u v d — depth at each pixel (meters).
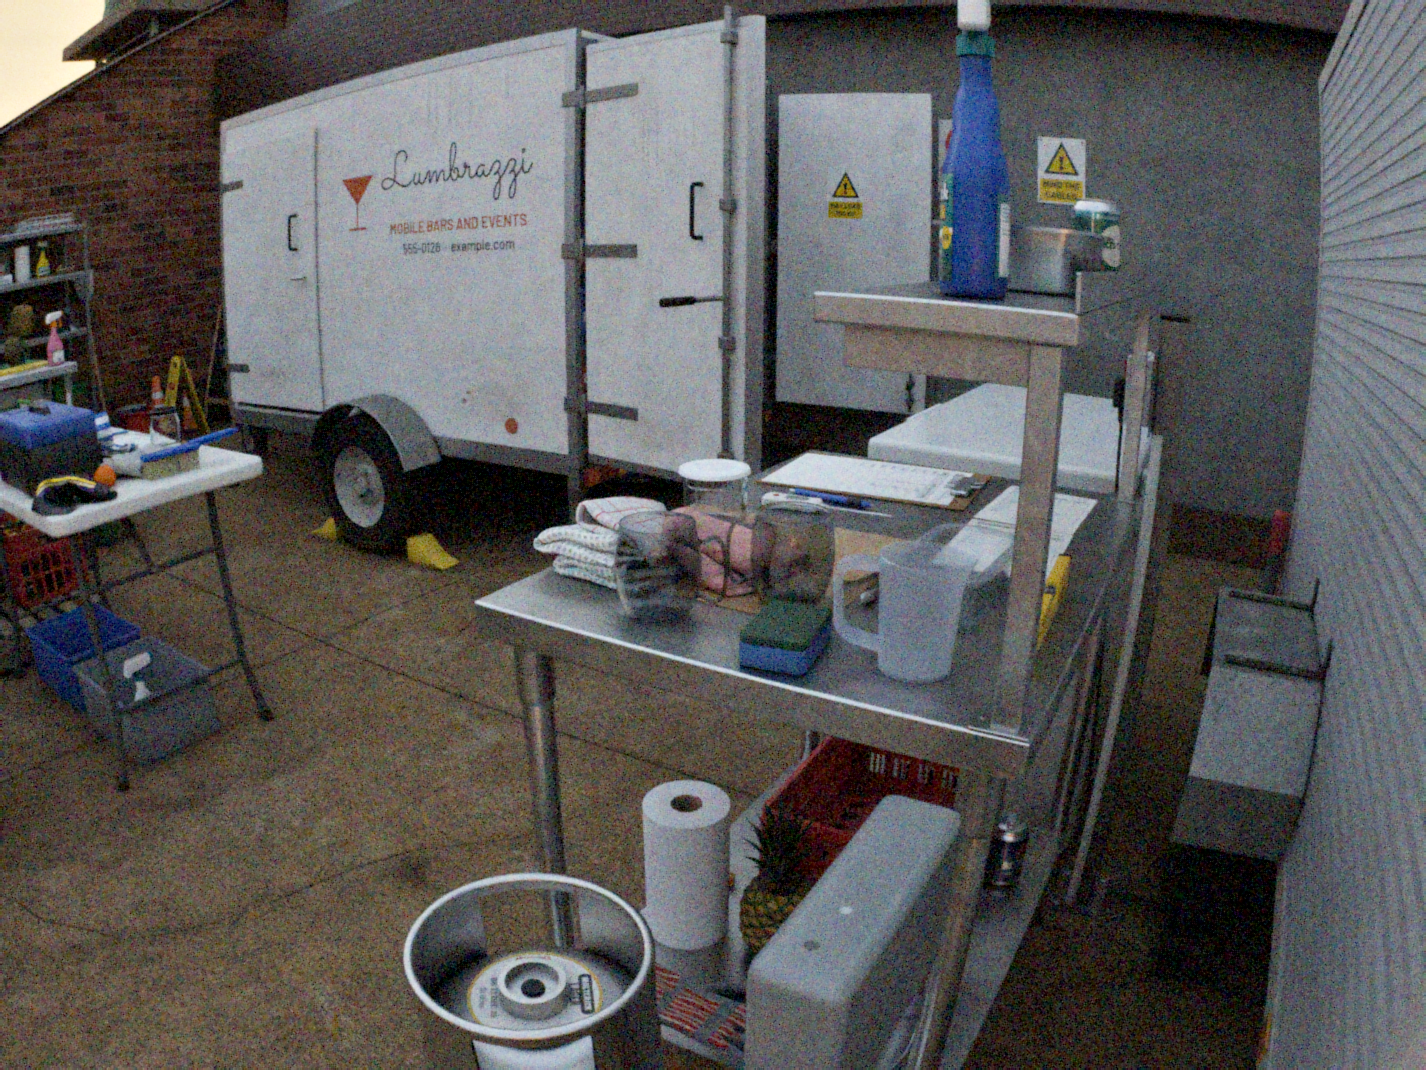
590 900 0.892
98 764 2.080
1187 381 3.586
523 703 1.063
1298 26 2.675
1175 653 2.840
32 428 1.781
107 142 5.270
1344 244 1.573
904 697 0.816
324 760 2.226
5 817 1.779
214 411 6.660
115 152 5.354
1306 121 2.993
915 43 3.760
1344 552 1.331
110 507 1.796
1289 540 2.233
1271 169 3.141
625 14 4.125
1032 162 3.670
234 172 3.882
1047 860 1.507
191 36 5.602
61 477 1.753
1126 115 3.397
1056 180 3.637
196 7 6.788
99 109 5.125
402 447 3.452
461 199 3.231
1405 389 0.965
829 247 4.046
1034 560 0.701
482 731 2.414
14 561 2.678
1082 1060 1.314
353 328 3.702
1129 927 1.632
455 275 3.335
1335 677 1.218
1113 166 3.495
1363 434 1.276
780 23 4.042
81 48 6.971
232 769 2.143
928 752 0.783
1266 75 3.022
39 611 2.536
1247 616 1.582
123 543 3.818
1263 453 3.483
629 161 2.805
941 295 0.739
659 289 2.852
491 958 0.874
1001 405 2.212
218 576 3.447
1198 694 2.560
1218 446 3.583
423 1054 1.346
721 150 2.580
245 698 2.508
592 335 3.080
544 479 4.853
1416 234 0.904
